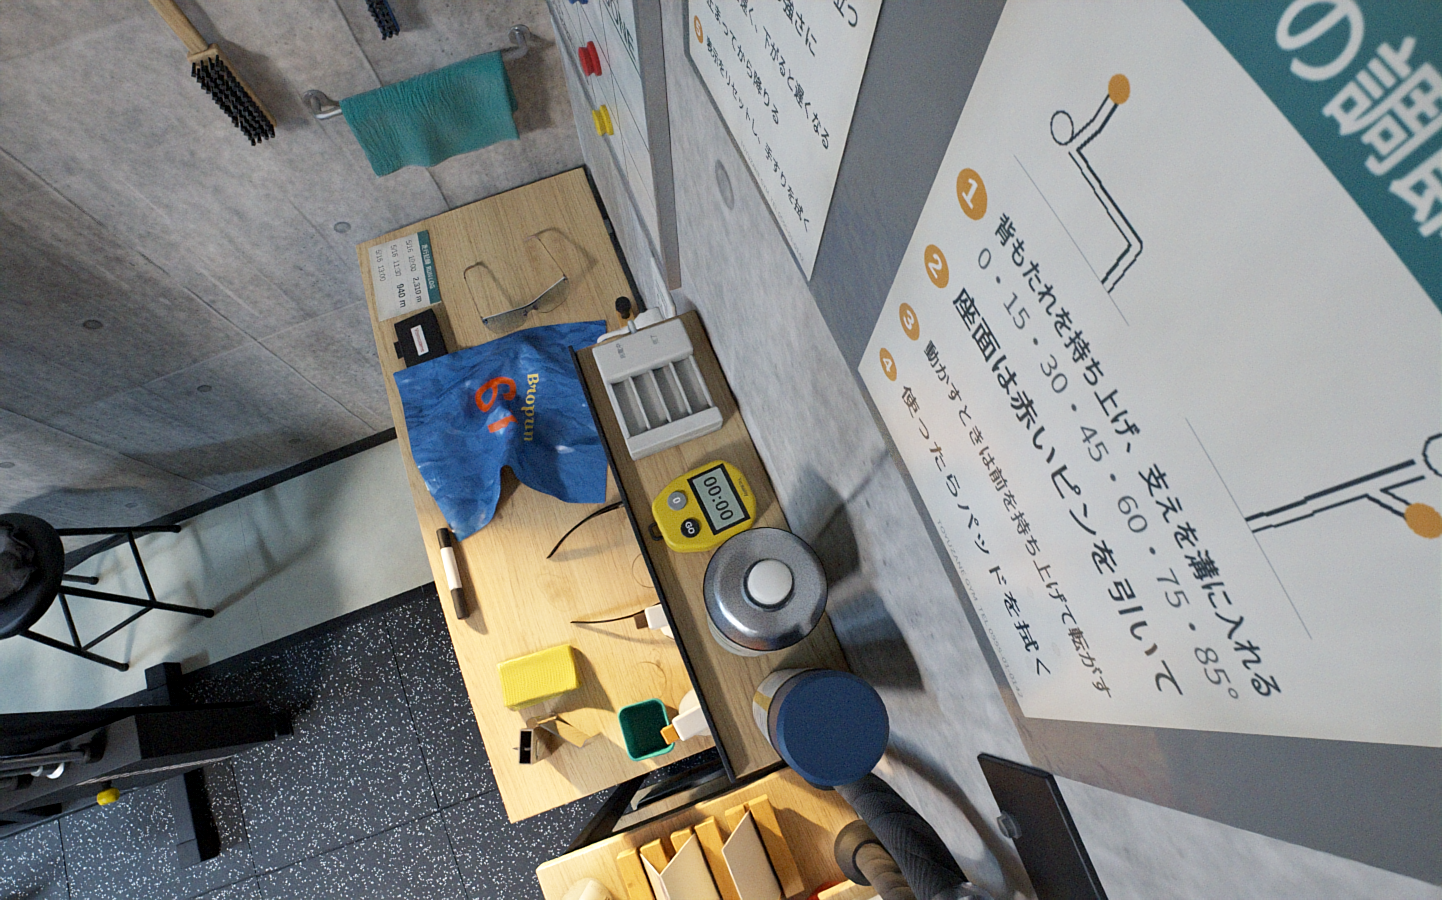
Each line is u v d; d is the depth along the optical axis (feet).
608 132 2.054
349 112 2.764
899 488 0.932
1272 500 0.343
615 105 1.834
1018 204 0.464
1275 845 0.426
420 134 3.005
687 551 1.766
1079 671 0.610
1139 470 0.443
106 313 3.332
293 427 5.143
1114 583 0.513
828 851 2.622
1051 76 0.385
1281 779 0.403
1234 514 0.372
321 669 5.355
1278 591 0.357
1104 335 0.430
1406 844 0.324
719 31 0.905
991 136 0.462
